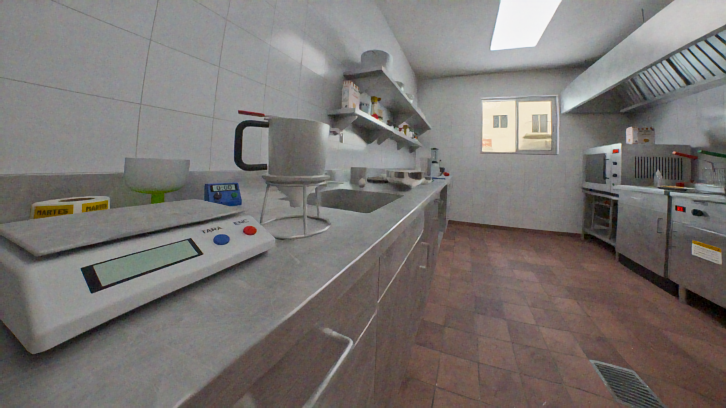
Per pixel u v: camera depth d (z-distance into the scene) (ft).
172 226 0.736
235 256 0.796
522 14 6.166
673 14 3.721
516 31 7.060
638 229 5.383
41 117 1.118
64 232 0.554
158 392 0.323
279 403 0.622
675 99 6.236
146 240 0.632
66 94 1.192
